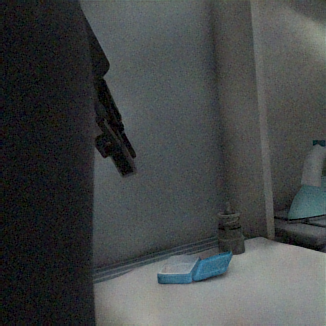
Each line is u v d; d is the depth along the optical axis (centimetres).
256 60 88.9
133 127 88.7
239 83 92.8
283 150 109.2
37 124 8.8
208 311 60.3
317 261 74.0
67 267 10.2
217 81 97.9
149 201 90.9
